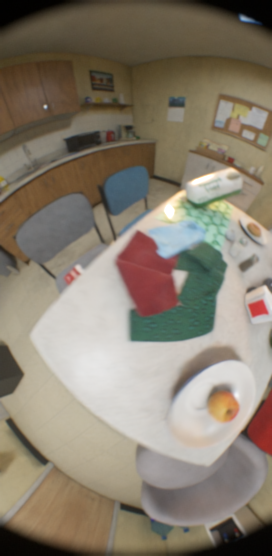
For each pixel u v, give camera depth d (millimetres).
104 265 358
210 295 272
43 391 648
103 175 1348
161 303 282
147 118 1061
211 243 388
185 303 294
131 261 347
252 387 126
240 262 352
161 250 356
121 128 1230
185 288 304
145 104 812
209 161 1035
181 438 103
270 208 1020
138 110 958
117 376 227
